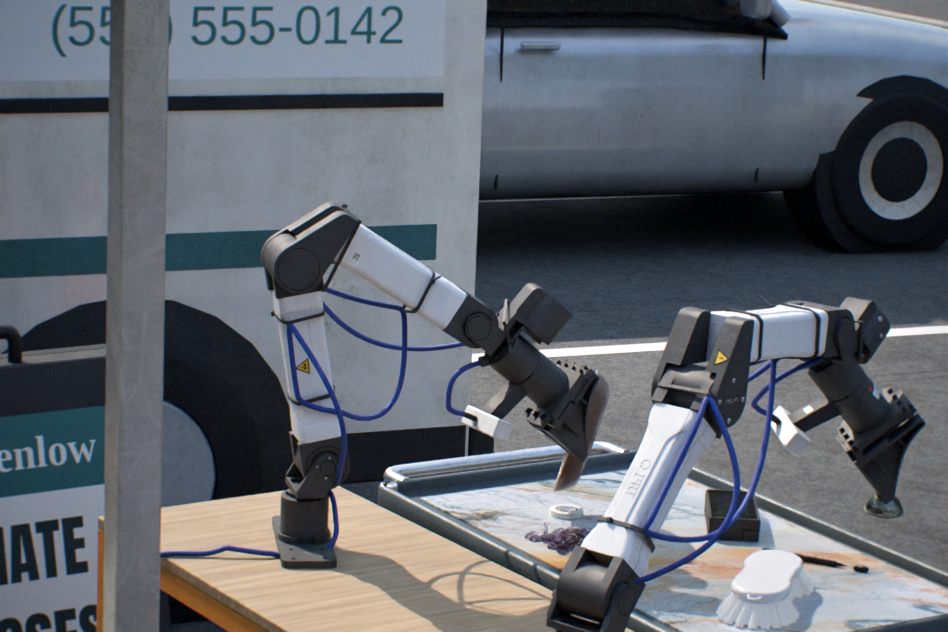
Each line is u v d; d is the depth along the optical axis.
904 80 10.181
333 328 5.582
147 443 2.045
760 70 9.924
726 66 9.864
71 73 5.224
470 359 5.736
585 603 2.803
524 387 3.357
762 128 9.962
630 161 9.771
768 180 10.073
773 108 9.961
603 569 2.813
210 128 5.372
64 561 4.062
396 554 3.311
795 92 9.994
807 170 10.109
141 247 2.009
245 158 5.417
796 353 3.027
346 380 5.621
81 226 5.300
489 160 9.536
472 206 5.659
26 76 5.187
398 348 3.431
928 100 10.221
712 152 9.902
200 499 5.516
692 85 9.812
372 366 5.640
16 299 5.276
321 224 3.213
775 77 9.953
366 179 5.541
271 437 5.569
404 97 5.525
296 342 3.249
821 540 3.478
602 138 9.698
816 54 10.024
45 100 5.202
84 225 5.303
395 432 5.697
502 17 9.528
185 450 5.482
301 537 3.303
